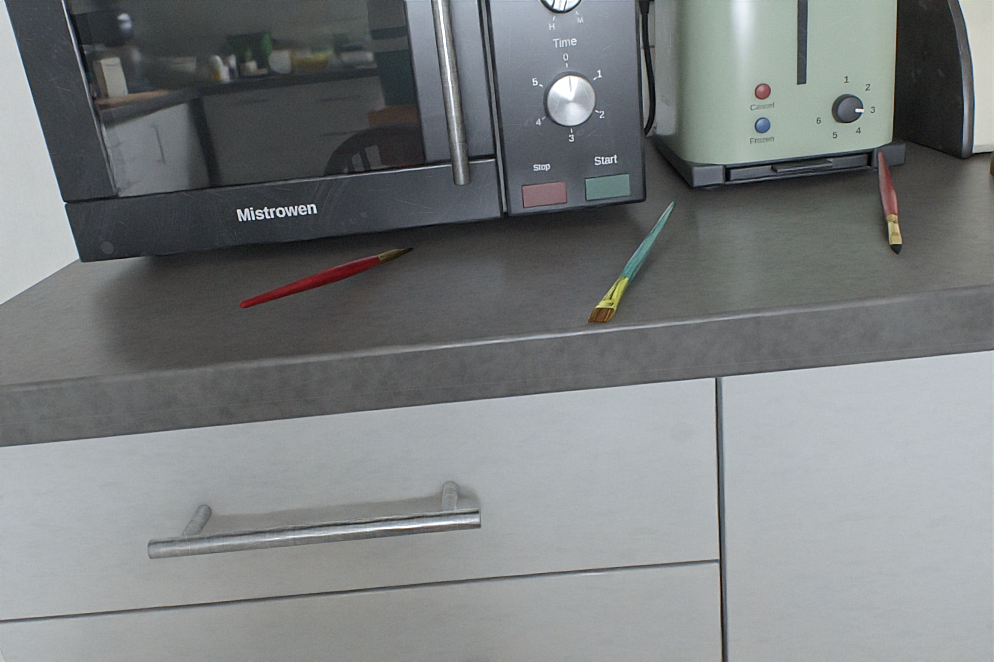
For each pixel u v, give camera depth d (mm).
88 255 672
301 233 662
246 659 589
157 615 578
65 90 628
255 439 528
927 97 765
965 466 524
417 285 565
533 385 468
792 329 453
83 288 659
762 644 575
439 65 577
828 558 550
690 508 539
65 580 569
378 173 644
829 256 519
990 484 528
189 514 549
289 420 523
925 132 775
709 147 700
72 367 491
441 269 595
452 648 582
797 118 680
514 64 614
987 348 454
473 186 646
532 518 544
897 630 569
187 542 507
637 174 640
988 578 553
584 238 627
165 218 660
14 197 1072
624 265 552
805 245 545
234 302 577
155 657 590
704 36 674
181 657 590
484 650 582
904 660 577
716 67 675
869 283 467
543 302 502
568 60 612
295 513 547
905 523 539
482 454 529
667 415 516
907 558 548
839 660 578
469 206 651
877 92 673
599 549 552
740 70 671
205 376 470
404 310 519
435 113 627
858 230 562
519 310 494
